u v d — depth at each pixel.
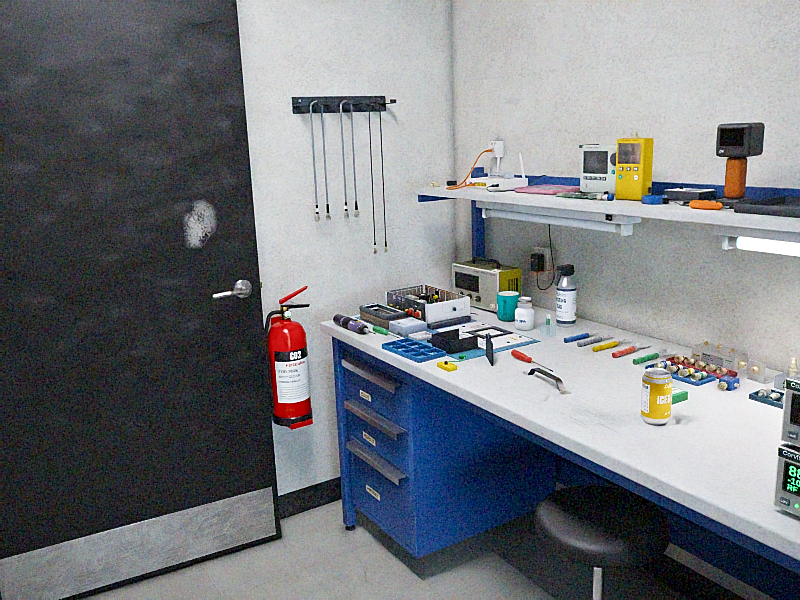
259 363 2.600
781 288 1.929
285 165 2.670
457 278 2.811
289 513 2.941
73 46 2.135
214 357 2.517
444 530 2.456
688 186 2.049
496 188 2.515
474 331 2.423
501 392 1.892
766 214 1.637
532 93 2.608
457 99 2.982
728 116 1.981
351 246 2.879
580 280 2.550
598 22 2.308
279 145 2.644
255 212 2.641
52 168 2.169
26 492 2.308
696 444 1.549
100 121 2.207
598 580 1.851
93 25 2.149
